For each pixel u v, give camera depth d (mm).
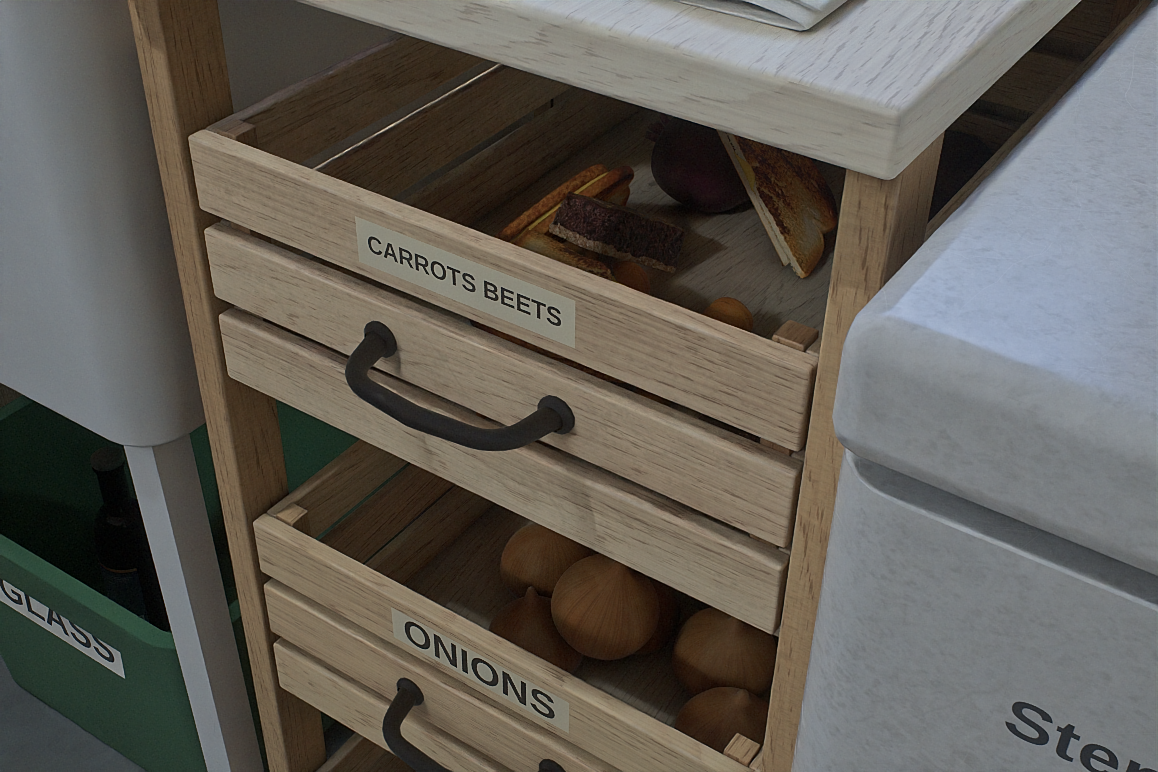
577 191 885
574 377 661
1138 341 431
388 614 854
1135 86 578
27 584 1234
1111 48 616
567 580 944
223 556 1572
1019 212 494
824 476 594
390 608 850
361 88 821
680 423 634
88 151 752
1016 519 444
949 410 433
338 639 905
